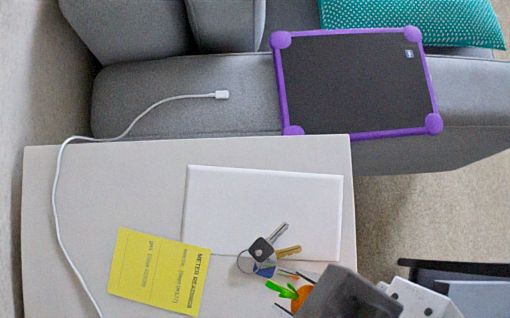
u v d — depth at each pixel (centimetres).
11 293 43.2
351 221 44.4
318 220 44.3
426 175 123.1
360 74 64.1
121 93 65.3
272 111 64.6
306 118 62.7
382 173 100.6
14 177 47.0
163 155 45.9
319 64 64.4
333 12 75.3
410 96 63.4
